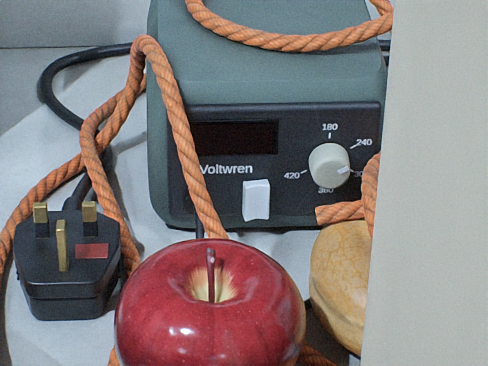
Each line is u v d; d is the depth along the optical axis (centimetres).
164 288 47.7
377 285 36.2
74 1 74.7
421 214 29.9
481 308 24.3
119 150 67.2
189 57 58.4
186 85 56.6
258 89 56.7
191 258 49.4
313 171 57.3
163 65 56.4
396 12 31.8
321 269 53.1
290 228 61.8
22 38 75.9
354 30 57.7
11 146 67.4
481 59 23.8
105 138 65.4
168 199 59.4
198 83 56.6
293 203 59.8
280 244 60.7
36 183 64.6
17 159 66.4
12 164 66.0
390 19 57.2
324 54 58.8
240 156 58.0
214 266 48.7
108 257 55.7
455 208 26.3
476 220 24.5
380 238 35.4
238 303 47.3
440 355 28.1
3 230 60.0
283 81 56.8
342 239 53.8
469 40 24.7
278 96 56.8
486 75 23.5
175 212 59.6
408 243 31.6
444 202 27.4
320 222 54.7
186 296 47.6
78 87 72.6
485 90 23.6
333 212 54.5
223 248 50.0
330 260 53.0
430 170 28.8
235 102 56.8
